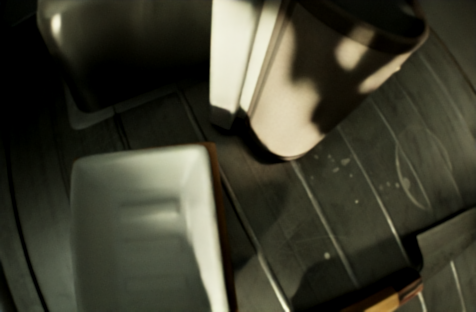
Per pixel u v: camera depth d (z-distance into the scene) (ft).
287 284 0.543
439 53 0.890
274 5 0.282
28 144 0.575
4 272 0.447
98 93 0.579
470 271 0.586
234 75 0.405
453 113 0.789
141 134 0.620
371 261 0.576
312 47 0.270
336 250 0.578
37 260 0.487
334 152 0.661
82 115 0.617
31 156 0.567
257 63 0.403
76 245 0.370
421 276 0.512
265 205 0.597
